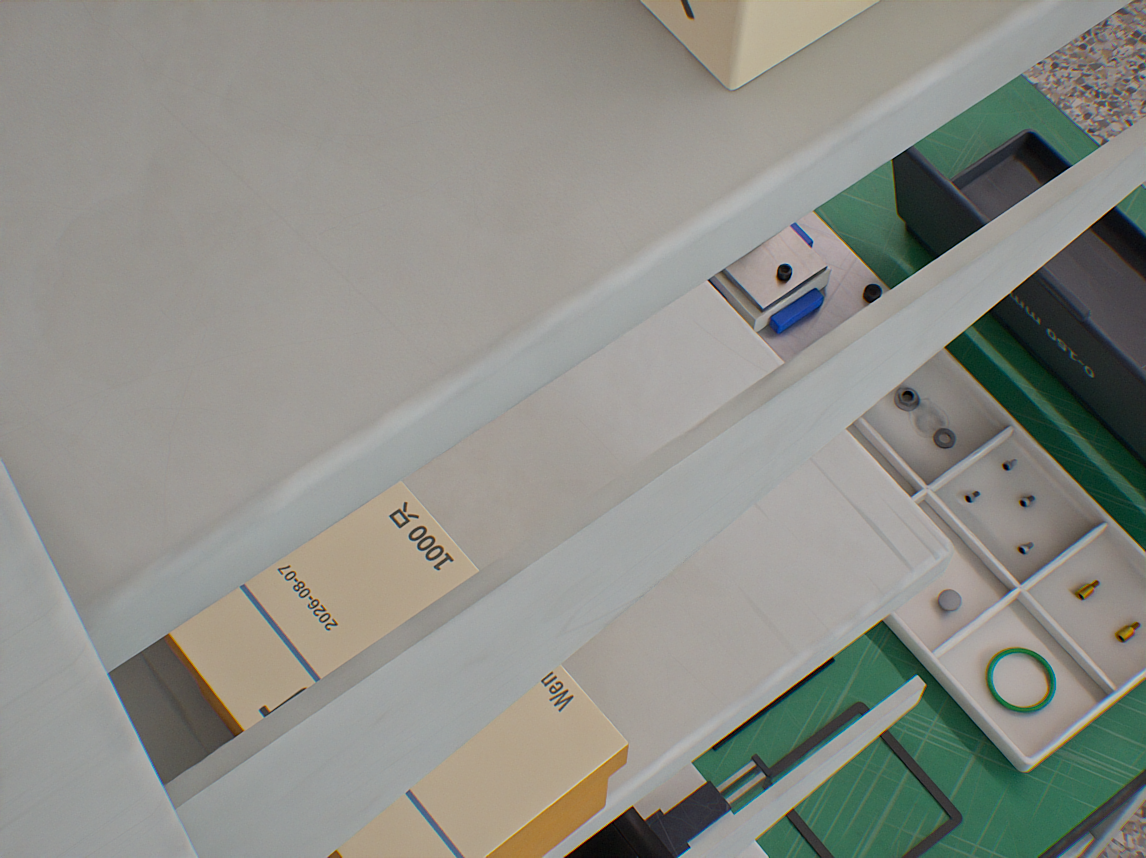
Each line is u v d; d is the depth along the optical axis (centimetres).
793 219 34.0
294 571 53.9
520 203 32.1
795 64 33.5
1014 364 114.3
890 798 102.0
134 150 32.6
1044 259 36.6
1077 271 117.1
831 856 100.4
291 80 33.3
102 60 33.5
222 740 57.1
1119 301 116.1
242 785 30.4
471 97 33.2
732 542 60.2
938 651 104.5
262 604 53.5
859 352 33.8
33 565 18.0
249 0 34.1
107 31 33.7
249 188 32.2
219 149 32.6
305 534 30.9
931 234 113.3
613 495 31.9
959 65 33.8
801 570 59.8
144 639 30.1
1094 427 112.4
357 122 32.9
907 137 34.5
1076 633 106.1
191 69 33.4
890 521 60.6
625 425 62.1
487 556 59.9
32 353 30.7
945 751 103.2
